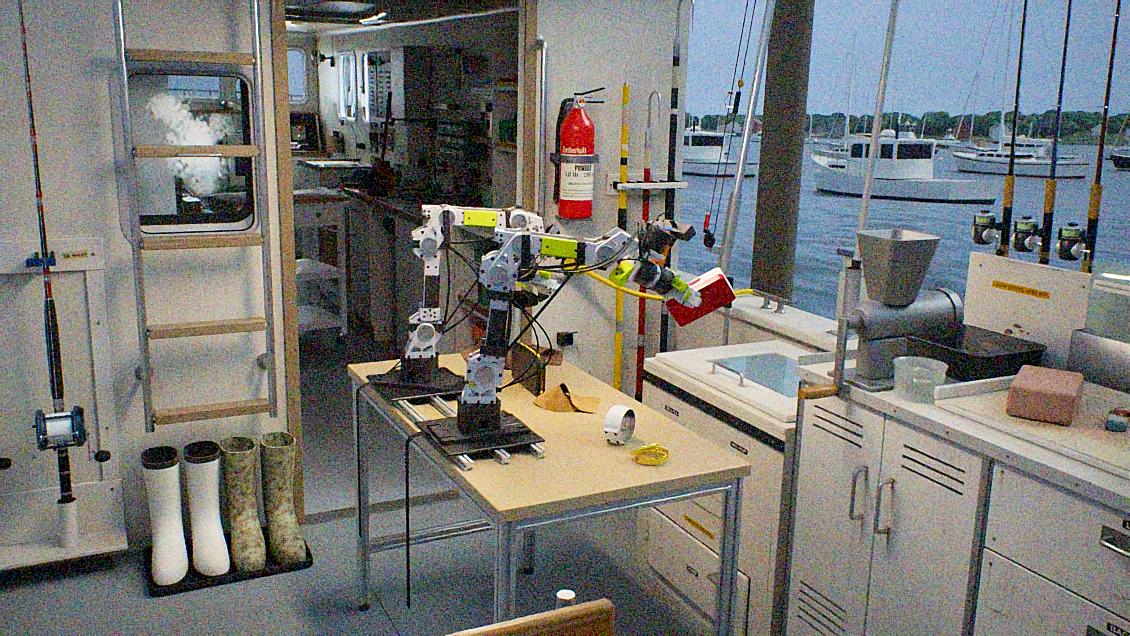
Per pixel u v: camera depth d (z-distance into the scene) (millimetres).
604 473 2099
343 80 8797
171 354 3267
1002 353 2471
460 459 2108
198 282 3256
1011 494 1936
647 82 3832
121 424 3245
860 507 2322
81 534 3243
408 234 5251
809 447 2471
